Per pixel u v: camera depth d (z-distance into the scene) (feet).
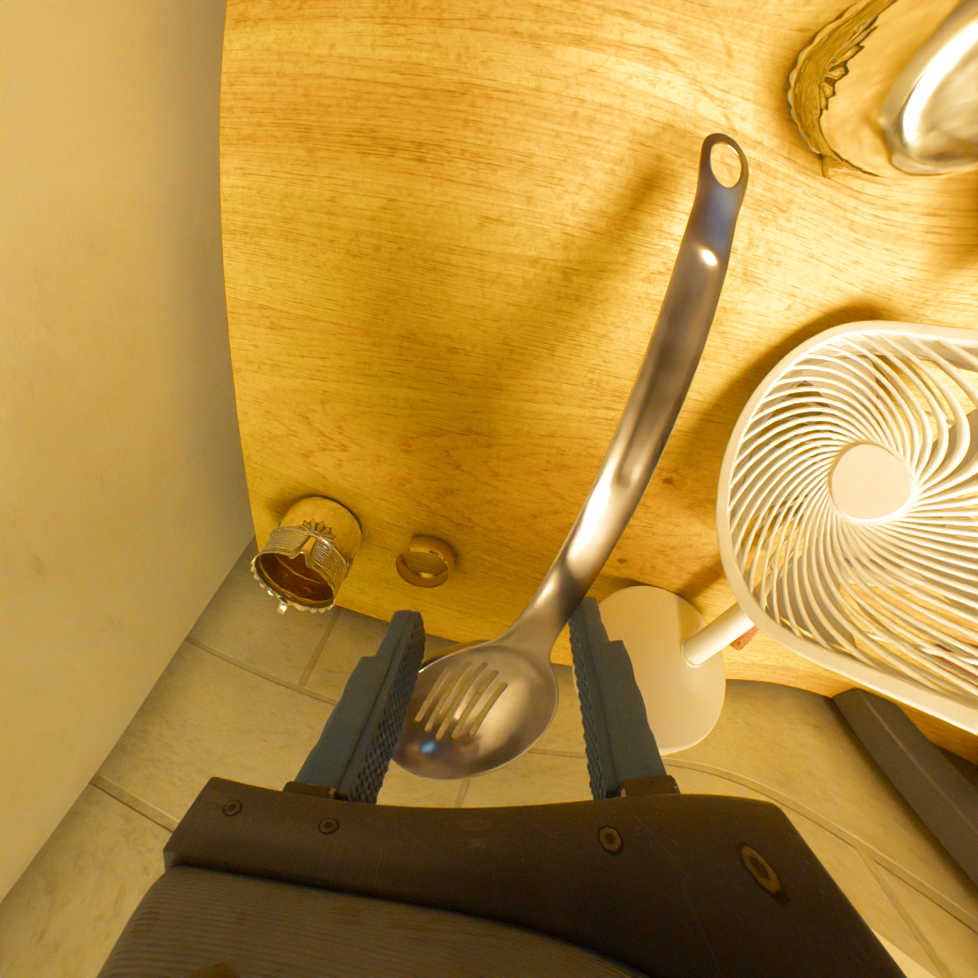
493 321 1.077
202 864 0.230
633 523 1.239
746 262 0.846
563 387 1.106
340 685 1.598
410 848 0.227
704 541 1.203
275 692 1.533
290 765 1.283
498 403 1.175
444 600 1.628
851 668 0.525
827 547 0.631
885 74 0.445
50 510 0.947
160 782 1.126
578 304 1.003
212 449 1.663
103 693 1.138
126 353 1.149
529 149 0.880
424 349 1.161
